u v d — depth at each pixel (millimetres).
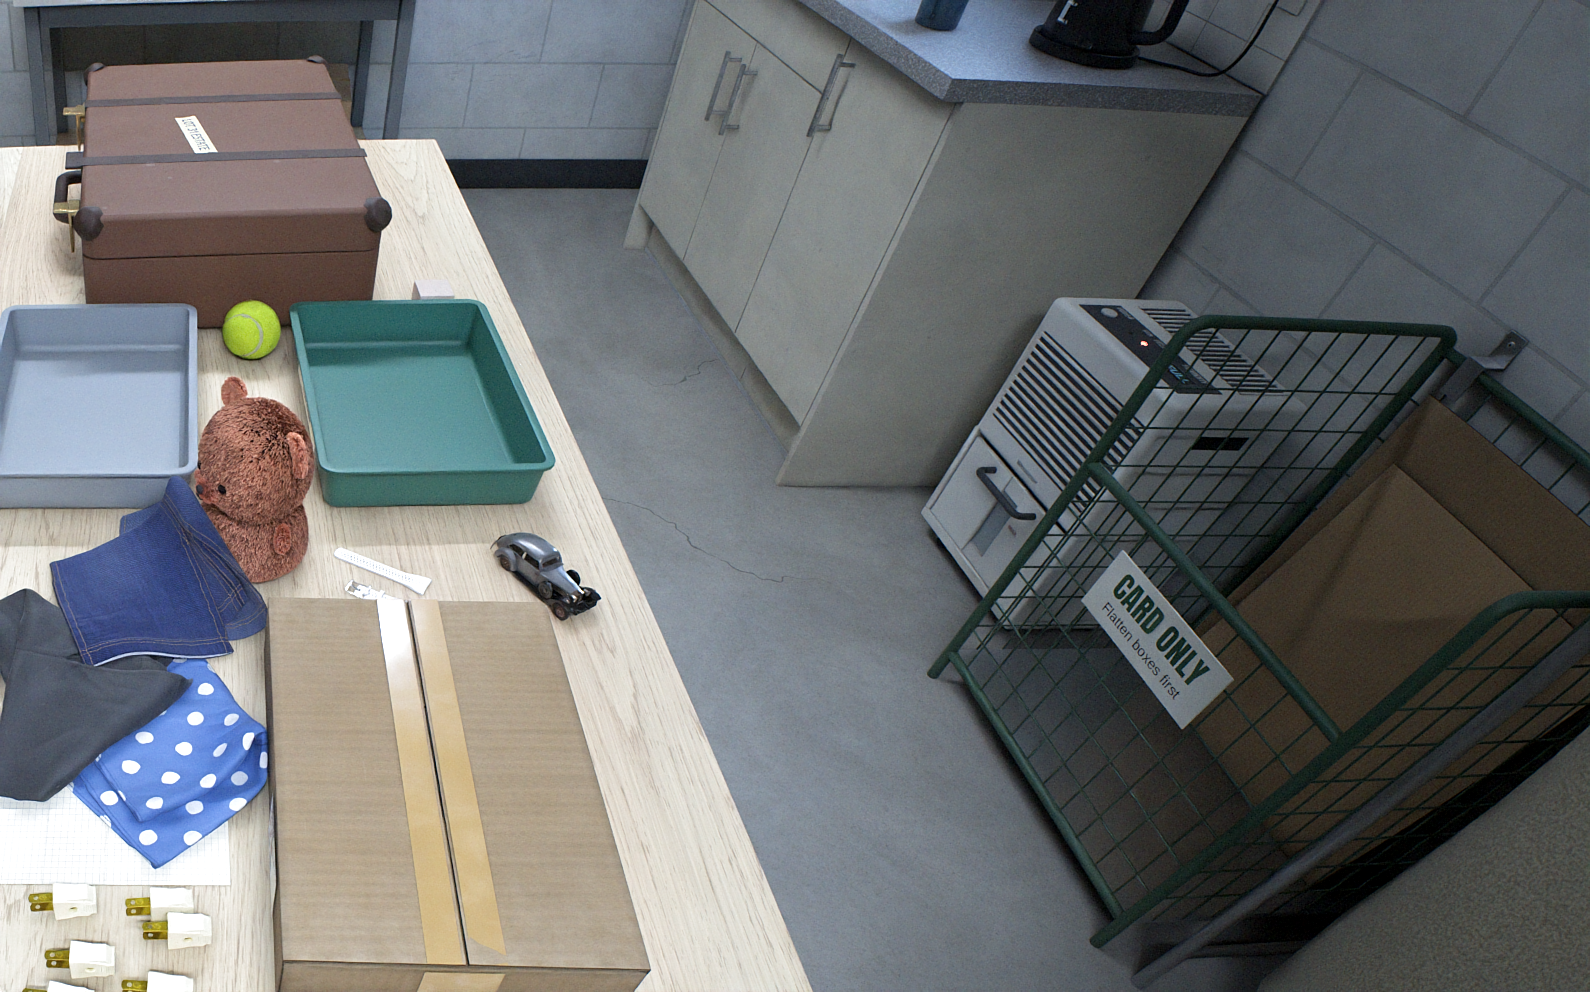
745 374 2566
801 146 2188
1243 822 1288
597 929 628
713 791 771
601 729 816
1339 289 1548
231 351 1188
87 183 1199
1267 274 1675
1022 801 1723
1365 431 1482
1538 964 962
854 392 2136
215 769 777
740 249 2456
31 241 1422
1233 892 1501
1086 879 1614
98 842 761
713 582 2119
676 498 2306
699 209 2649
